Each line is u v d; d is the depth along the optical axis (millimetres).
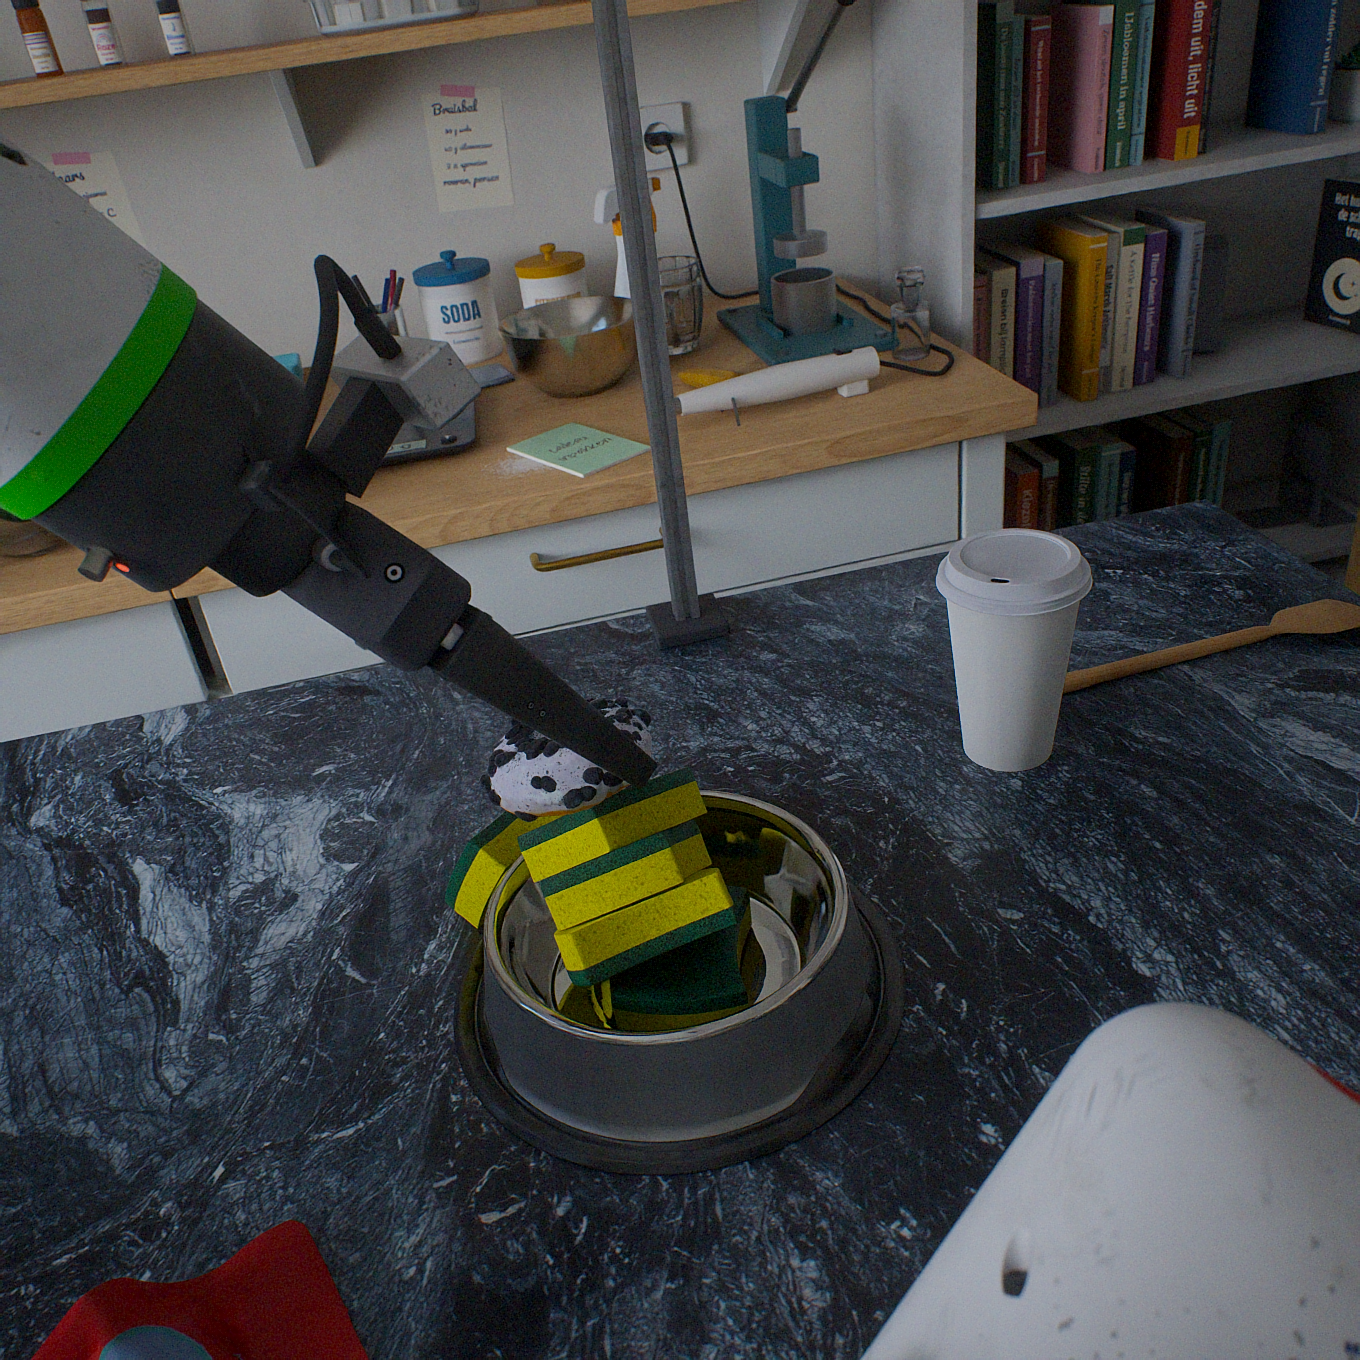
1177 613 938
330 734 934
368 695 978
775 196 1534
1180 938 651
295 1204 574
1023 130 1576
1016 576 723
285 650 1247
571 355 1372
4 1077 666
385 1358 504
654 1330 501
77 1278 554
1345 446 2049
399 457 1285
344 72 1559
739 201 1751
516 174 1665
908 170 1654
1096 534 1069
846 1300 502
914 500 1329
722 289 1808
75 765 939
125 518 413
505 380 1517
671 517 950
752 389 1281
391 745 910
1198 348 1869
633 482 1209
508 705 489
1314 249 1892
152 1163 604
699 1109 570
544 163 1667
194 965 726
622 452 1251
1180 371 1784
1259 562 991
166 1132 620
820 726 864
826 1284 509
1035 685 750
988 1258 277
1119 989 626
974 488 1336
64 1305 543
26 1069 669
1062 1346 253
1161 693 848
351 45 1357
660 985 619
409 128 1608
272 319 1686
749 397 1284
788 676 927
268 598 1216
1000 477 1337
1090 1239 258
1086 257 1659
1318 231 1875
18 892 808
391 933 729
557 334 1512
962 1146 558
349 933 734
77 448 391
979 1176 543
